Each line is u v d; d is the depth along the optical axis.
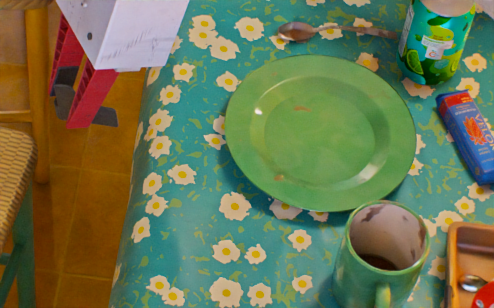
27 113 2.199
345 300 1.348
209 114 1.486
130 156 2.384
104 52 1.099
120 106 2.442
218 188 1.436
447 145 1.495
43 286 2.226
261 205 1.430
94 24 1.102
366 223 1.352
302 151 1.467
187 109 1.484
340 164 1.461
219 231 1.407
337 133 1.484
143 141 1.483
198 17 1.558
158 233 1.393
